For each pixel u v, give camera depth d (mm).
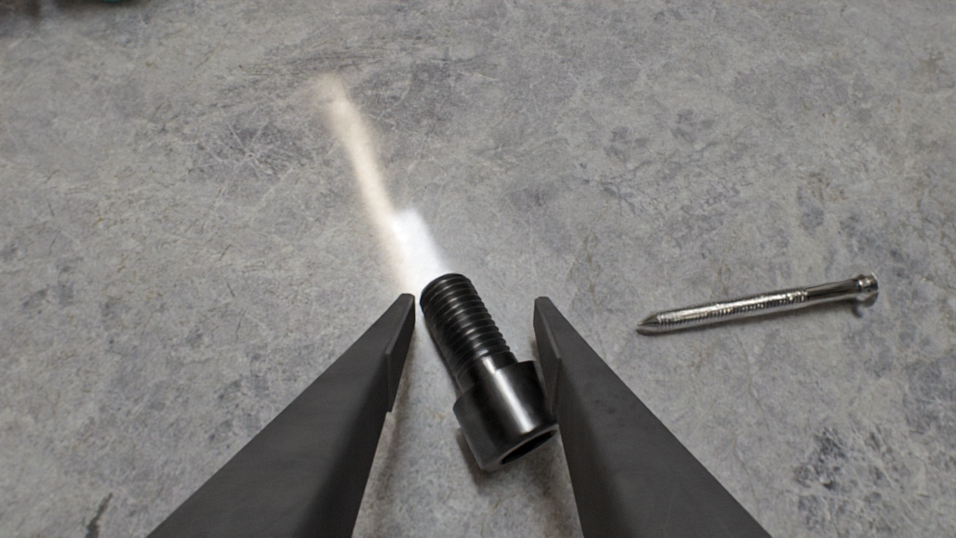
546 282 181
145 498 144
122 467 147
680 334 176
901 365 176
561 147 207
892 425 167
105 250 176
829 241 196
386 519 146
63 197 183
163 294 170
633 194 199
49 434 150
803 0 257
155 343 163
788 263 190
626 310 178
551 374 120
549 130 211
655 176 204
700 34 241
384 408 113
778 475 158
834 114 225
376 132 205
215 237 180
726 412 165
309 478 68
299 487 66
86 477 145
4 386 155
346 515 80
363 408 91
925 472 161
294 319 169
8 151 190
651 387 167
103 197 184
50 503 142
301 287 174
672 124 216
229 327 167
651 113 218
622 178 202
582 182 200
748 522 63
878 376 173
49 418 151
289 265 177
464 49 227
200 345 164
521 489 151
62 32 217
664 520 62
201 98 206
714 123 218
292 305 171
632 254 188
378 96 213
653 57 233
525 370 138
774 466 159
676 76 228
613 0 248
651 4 248
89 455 148
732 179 206
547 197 196
